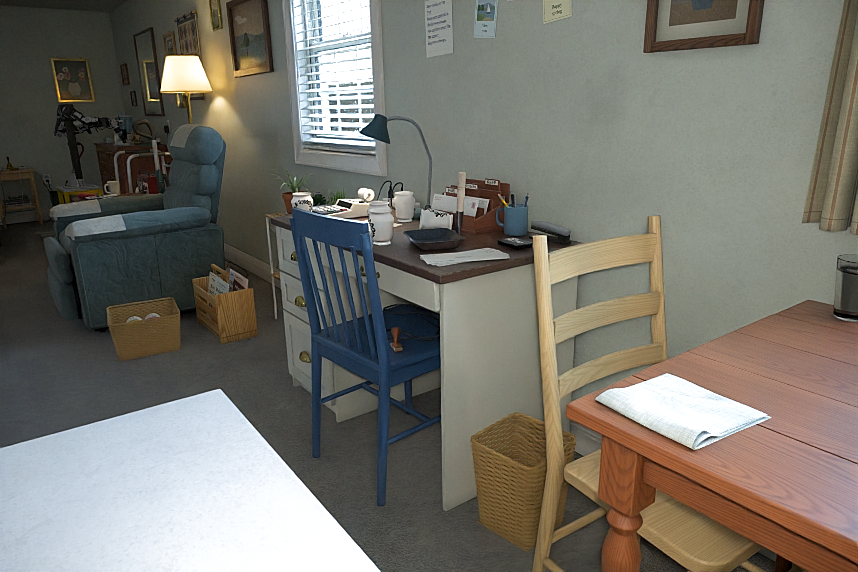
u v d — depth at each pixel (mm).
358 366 1868
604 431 859
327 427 2329
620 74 1733
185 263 3426
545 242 1219
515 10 2005
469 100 2268
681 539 1057
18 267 4828
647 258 1413
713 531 1075
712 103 1536
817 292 1419
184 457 769
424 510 1842
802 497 686
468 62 2234
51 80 6653
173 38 5038
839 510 663
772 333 1166
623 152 1772
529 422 1824
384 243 1936
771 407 887
